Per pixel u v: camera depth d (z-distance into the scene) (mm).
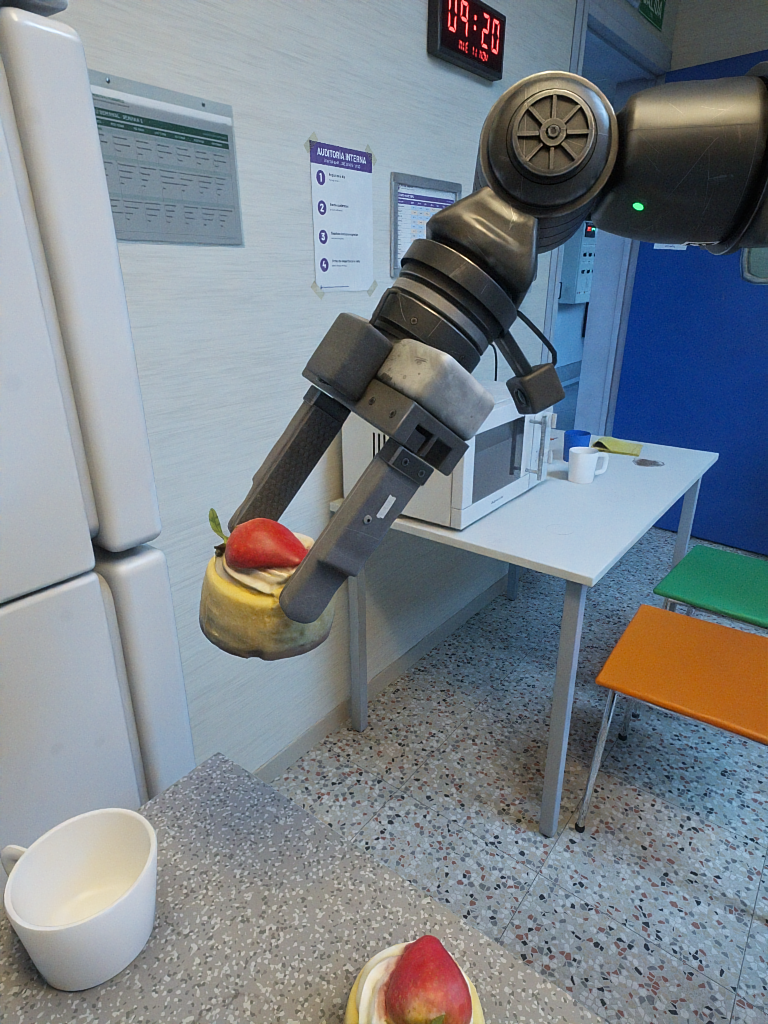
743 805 1648
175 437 1232
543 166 302
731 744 1853
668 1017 1197
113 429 486
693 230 325
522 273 315
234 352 1299
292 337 1417
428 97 1606
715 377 2958
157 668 571
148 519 528
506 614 2528
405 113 1552
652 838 1551
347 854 467
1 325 411
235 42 1155
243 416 1355
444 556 2227
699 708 1307
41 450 447
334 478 1645
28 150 409
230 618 337
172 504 1261
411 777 1725
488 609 2565
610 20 2273
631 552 3078
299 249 1377
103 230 448
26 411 434
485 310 320
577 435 1974
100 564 533
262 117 1232
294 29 1249
